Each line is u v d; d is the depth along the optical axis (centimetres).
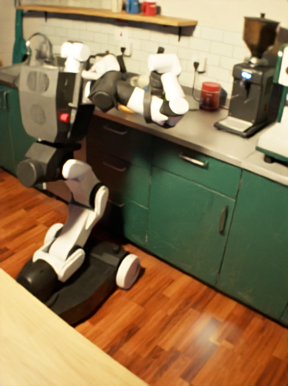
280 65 140.7
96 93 138.1
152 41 233.9
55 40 290.4
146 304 204.3
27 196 289.8
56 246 190.4
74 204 199.3
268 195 159.9
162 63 154.8
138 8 218.0
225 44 203.6
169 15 218.8
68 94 142.4
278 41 183.5
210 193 180.2
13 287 89.8
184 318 196.8
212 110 210.1
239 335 187.5
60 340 77.6
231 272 191.7
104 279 196.2
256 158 162.2
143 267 229.6
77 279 195.0
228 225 180.8
